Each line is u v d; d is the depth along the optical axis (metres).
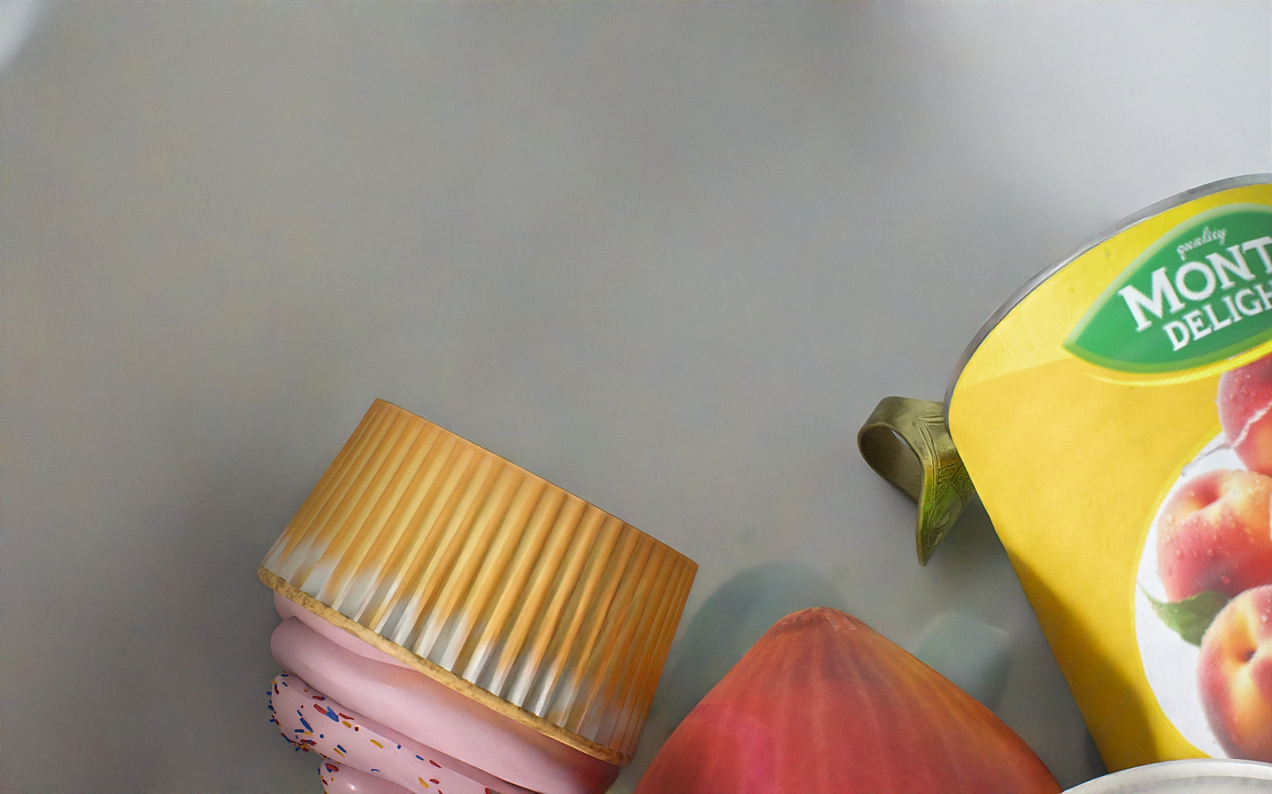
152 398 0.422
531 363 0.480
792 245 0.493
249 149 0.430
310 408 0.457
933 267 0.490
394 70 0.459
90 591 0.419
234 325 0.437
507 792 0.404
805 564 0.466
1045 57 0.484
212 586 0.443
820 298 0.489
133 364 0.416
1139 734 0.397
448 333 0.476
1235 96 0.473
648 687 0.416
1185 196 0.409
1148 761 0.396
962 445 0.435
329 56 0.443
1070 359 0.408
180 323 0.424
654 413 0.478
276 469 0.452
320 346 0.456
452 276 0.478
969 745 0.380
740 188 0.496
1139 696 0.396
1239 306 0.400
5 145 0.379
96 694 0.424
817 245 0.493
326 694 0.406
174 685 0.438
